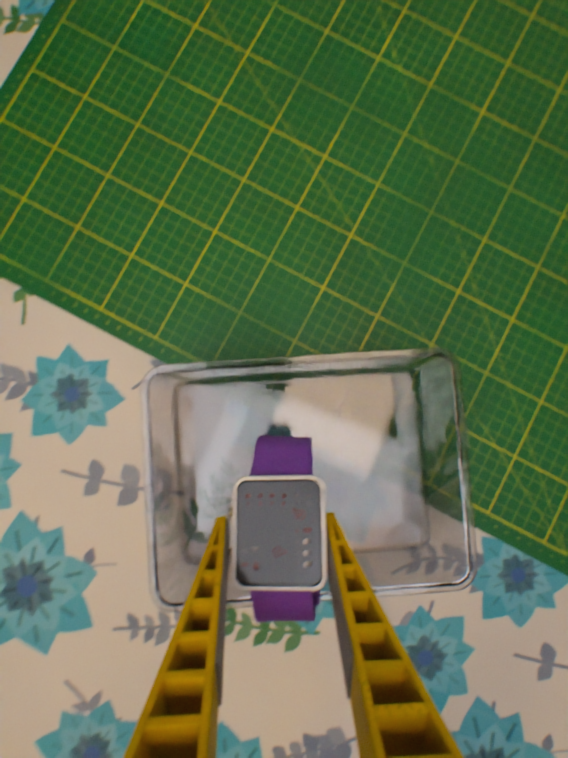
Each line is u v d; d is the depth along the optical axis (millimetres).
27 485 411
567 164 444
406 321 428
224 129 438
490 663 410
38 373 418
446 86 447
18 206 427
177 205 431
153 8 445
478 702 407
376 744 126
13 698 397
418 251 434
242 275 428
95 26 442
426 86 447
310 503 196
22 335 421
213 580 182
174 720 132
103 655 401
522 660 410
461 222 437
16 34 442
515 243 437
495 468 420
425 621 411
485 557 416
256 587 192
